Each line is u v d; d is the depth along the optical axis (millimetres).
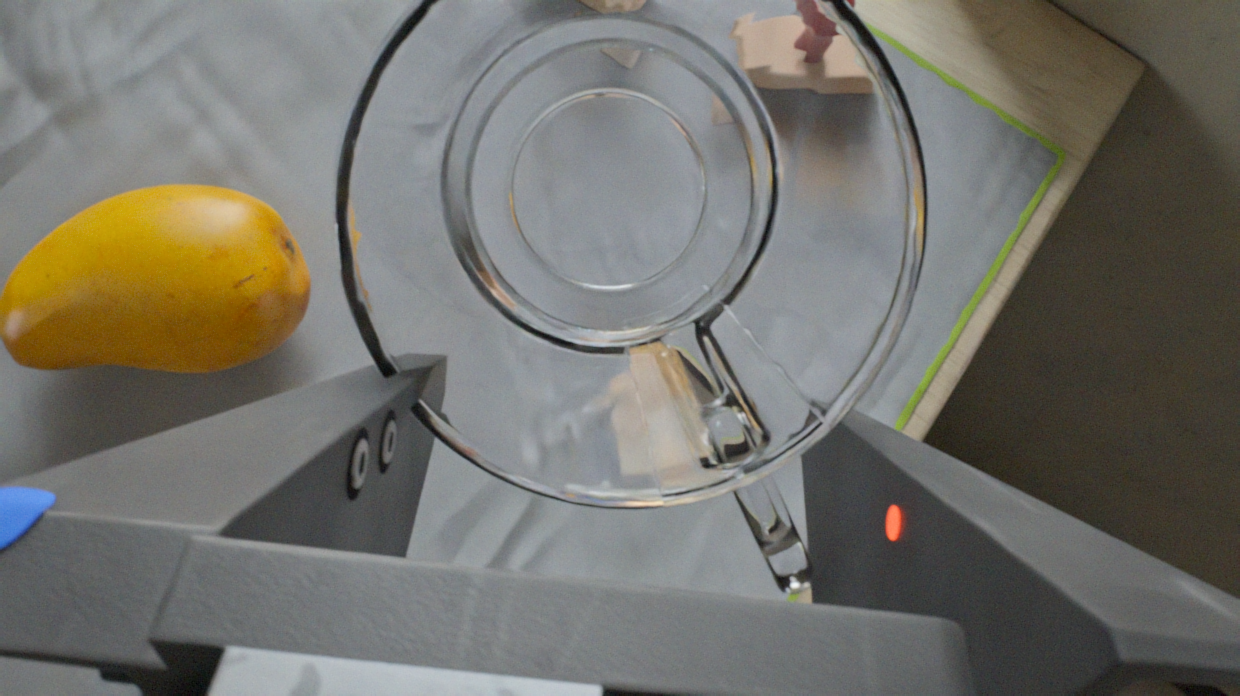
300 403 110
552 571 372
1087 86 445
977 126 435
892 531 115
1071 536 93
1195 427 703
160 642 56
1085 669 71
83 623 60
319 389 119
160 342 334
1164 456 768
